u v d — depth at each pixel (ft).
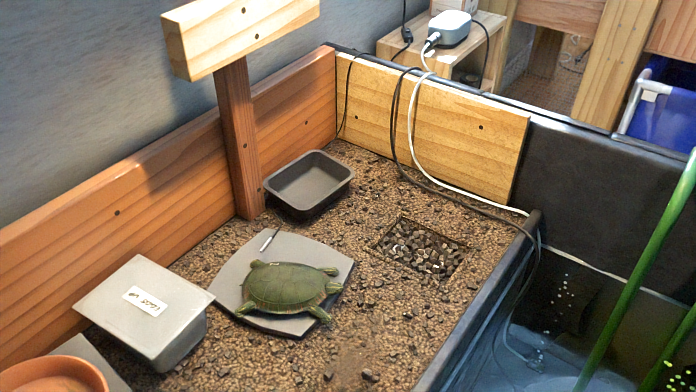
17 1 2.176
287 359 2.604
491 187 3.456
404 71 3.422
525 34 8.232
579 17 5.395
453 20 4.366
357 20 4.270
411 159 3.739
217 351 2.644
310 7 2.825
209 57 2.379
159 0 2.717
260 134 3.294
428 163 3.665
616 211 3.091
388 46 4.458
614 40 5.199
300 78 3.413
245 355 2.625
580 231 3.322
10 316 2.340
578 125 3.052
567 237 3.403
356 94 3.719
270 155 3.462
